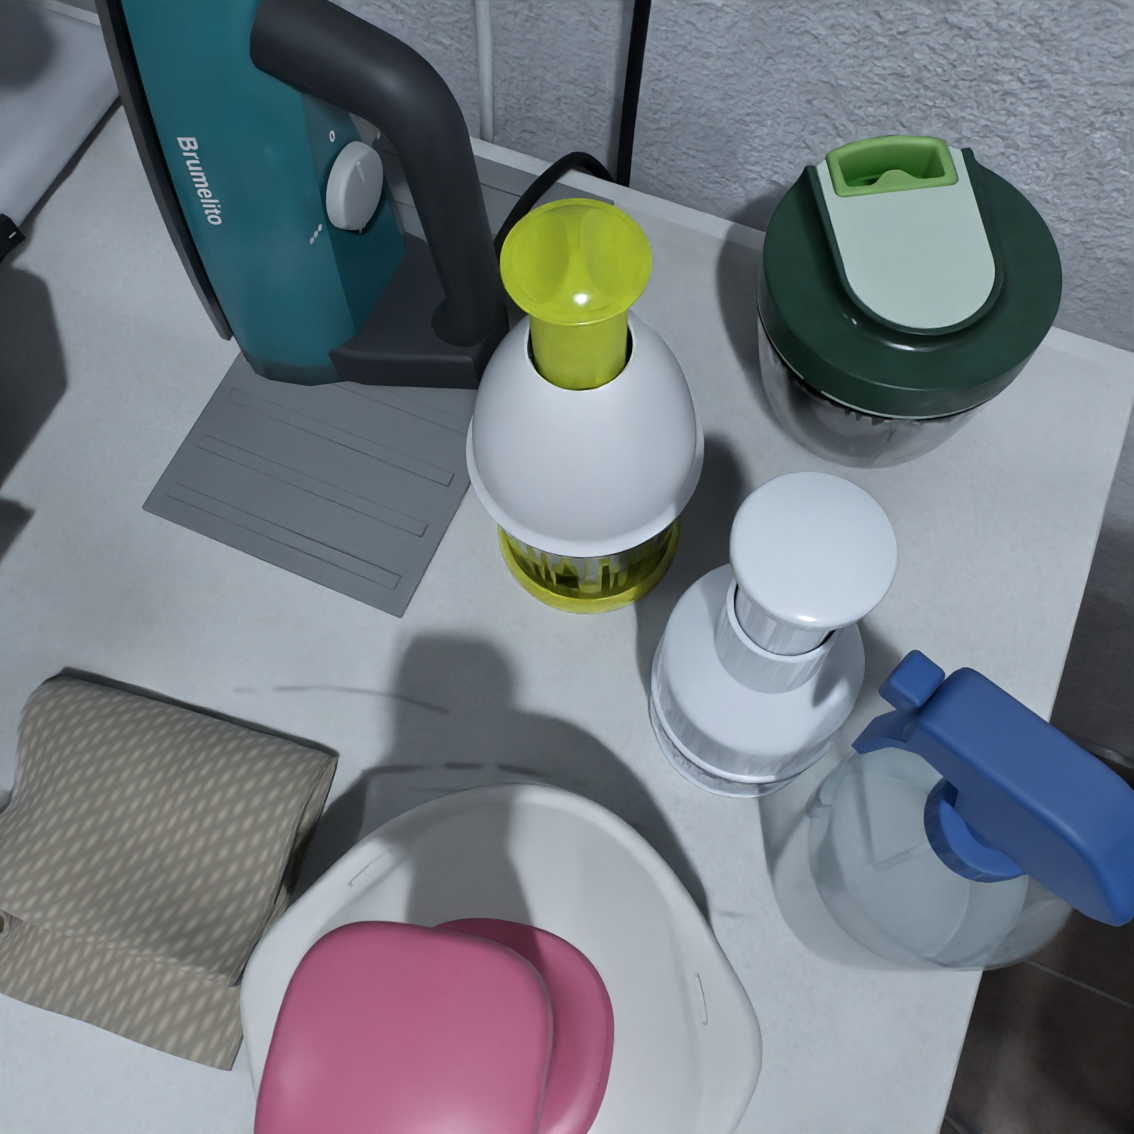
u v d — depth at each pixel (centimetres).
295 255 47.3
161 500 53.8
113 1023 43.9
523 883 36.2
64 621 51.8
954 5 48.5
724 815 47.3
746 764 40.2
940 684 28.0
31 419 56.2
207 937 42.5
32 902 41.8
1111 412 54.4
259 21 38.2
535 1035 19.7
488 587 51.8
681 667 39.1
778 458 54.0
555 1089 32.8
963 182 45.2
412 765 48.6
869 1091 42.9
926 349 42.7
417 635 50.9
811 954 45.0
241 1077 43.8
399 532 52.7
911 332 42.4
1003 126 53.1
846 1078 43.1
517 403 38.0
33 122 58.9
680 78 59.1
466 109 68.8
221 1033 43.8
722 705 38.2
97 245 60.5
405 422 55.1
